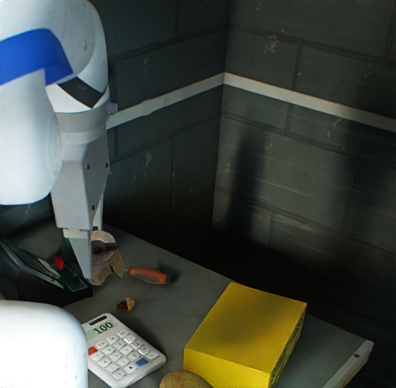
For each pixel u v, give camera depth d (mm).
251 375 860
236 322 928
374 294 1602
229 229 1785
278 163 1575
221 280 1129
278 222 1668
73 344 543
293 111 1478
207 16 1394
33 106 380
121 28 1209
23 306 544
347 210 1525
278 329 921
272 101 1498
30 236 1211
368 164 1433
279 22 1389
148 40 1281
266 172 1610
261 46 1443
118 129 1326
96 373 919
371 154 1416
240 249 1798
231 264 1850
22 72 365
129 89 1299
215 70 1504
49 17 382
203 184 1685
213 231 1826
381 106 1348
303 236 1643
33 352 529
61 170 624
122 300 1068
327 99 1413
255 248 1762
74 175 627
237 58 1496
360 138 1413
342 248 1589
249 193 1677
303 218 1614
